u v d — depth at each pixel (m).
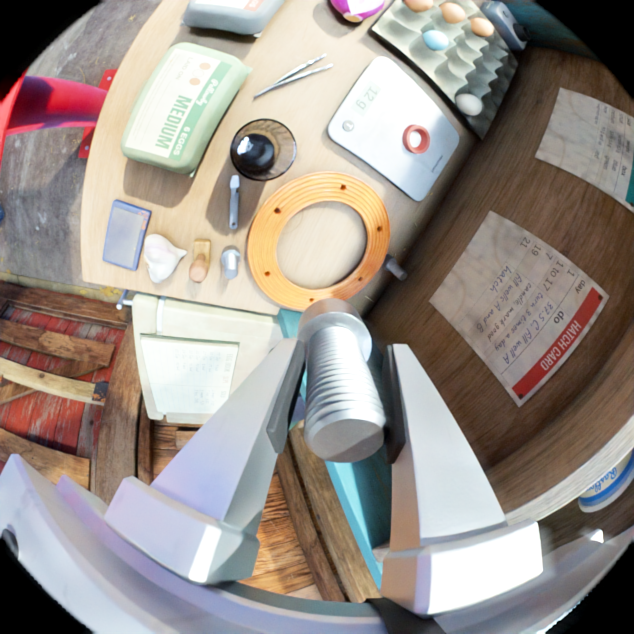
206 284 0.352
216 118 0.168
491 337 0.287
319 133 0.251
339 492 0.216
